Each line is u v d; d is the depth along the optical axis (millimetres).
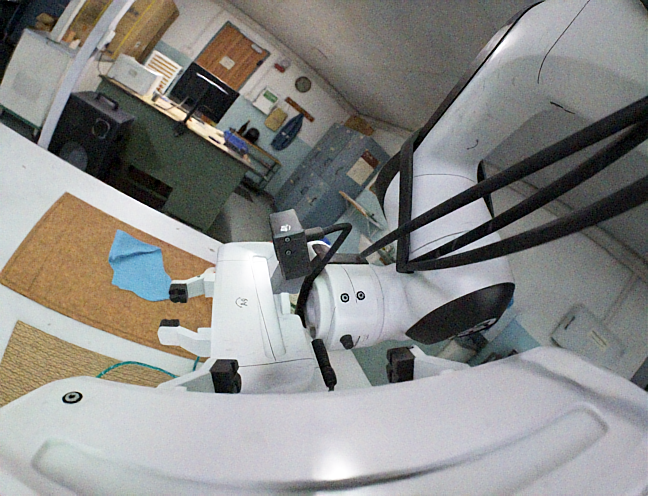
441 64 1675
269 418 64
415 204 216
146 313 382
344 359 708
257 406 69
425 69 1906
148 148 1643
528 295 1837
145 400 65
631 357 1009
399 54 1961
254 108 4071
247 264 283
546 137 1406
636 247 1174
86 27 1257
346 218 3833
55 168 418
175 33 2896
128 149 1578
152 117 1541
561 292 1636
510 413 52
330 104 4495
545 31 73
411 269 190
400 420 59
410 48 1759
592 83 62
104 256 393
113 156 1435
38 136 1262
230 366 114
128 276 398
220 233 2567
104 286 350
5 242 225
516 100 131
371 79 2922
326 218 3867
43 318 224
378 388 77
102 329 294
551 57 76
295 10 2269
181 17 2782
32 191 325
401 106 3068
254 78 3789
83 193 454
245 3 2729
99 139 1179
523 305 1837
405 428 56
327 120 4648
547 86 93
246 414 65
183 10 2726
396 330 251
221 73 3549
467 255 111
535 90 106
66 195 402
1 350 144
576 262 1614
